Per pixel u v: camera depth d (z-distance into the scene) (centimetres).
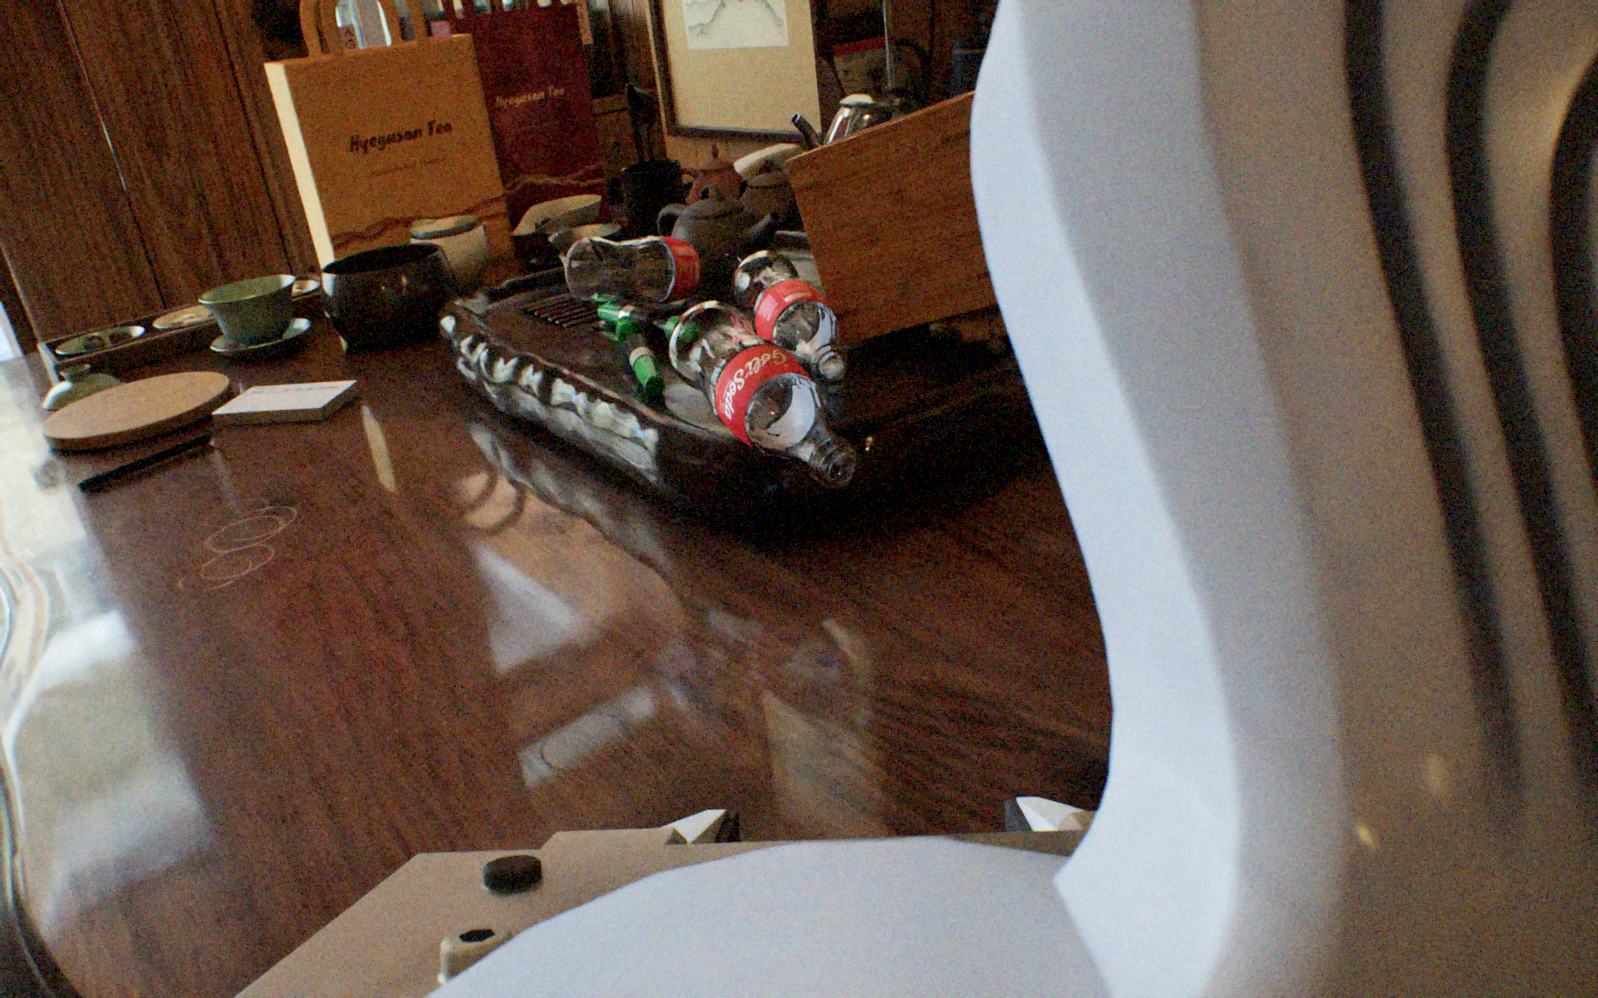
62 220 183.4
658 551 66.4
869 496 65.0
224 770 52.2
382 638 61.3
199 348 120.8
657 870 11.9
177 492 84.4
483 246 128.7
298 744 53.4
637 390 78.1
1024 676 51.2
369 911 11.1
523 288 105.7
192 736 55.1
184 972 41.3
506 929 9.5
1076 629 54.0
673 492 67.4
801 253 106.4
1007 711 49.1
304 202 135.3
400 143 131.1
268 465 87.1
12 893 47.3
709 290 99.1
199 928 43.2
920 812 44.2
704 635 57.6
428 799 48.5
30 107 176.9
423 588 65.9
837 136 138.8
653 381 75.7
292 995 9.1
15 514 84.5
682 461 65.8
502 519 73.1
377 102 128.5
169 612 67.1
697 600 60.8
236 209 195.8
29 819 50.7
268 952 41.7
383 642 60.9
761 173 136.0
